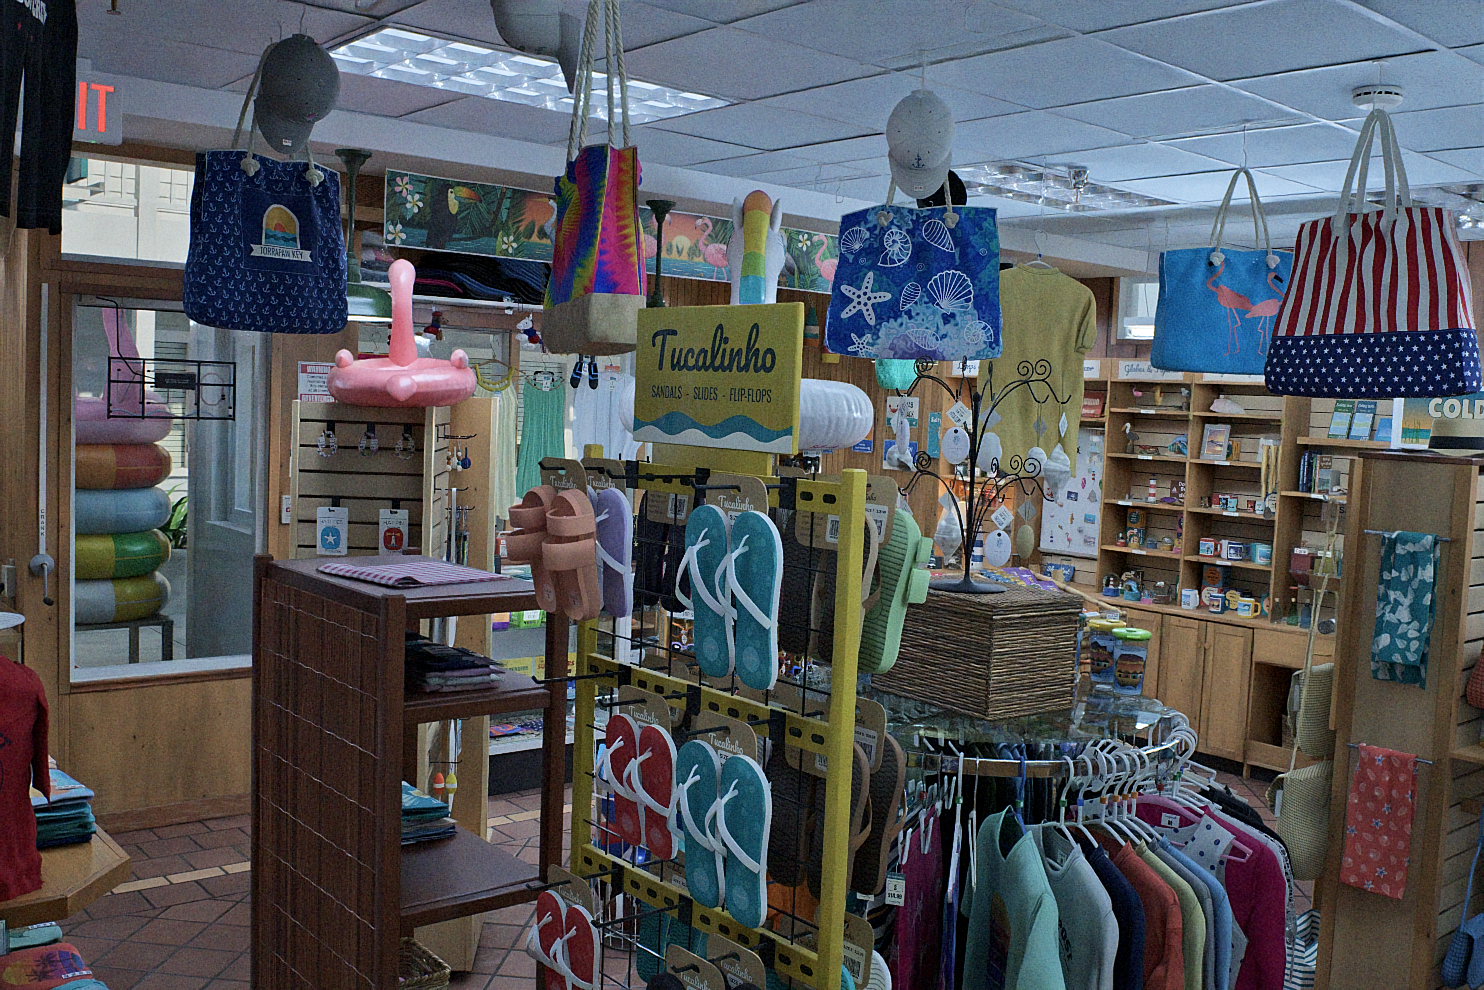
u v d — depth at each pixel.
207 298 3.077
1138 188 5.490
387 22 3.417
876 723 1.896
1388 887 3.720
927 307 3.582
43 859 2.785
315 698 2.395
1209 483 7.458
